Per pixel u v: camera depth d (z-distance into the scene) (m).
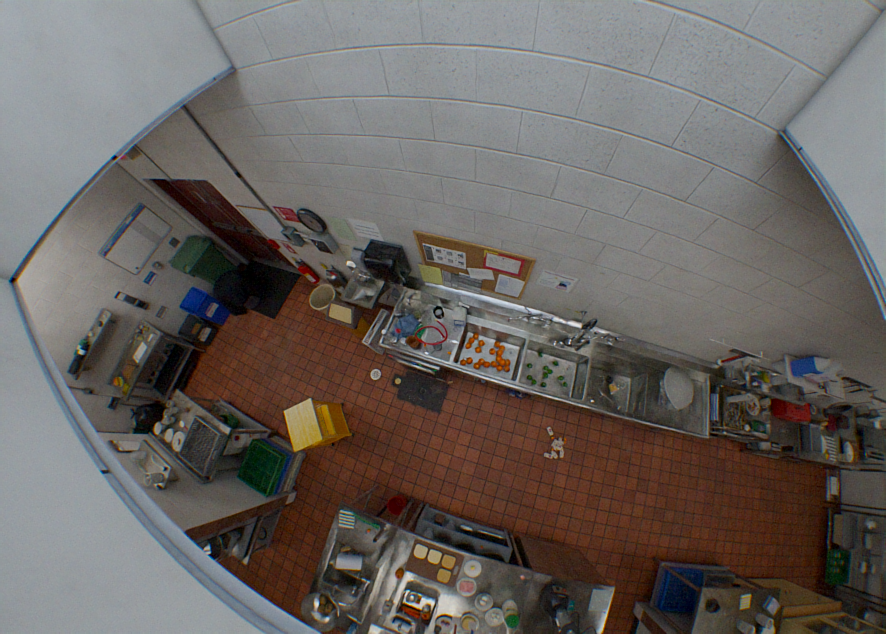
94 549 0.095
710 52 0.436
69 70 0.299
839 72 0.280
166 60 0.554
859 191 0.289
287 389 3.134
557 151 0.922
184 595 0.115
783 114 0.457
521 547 2.132
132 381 2.282
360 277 2.590
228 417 2.589
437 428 2.938
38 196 0.355
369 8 0.582
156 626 0.081
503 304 2.307
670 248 1.135
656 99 0.615
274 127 1.137
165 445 1.953
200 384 3.145
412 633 1.433
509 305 2.298
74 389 1.788
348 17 0.614
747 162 0.635
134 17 0.380
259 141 1.254
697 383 2.192
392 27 0.635
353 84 0.858
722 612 1.316
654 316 1.719
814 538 1.931
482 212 1.386
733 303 1.265
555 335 2.338
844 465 1.627
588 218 1.178
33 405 0.151
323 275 3.221
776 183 0.633
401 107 0.924
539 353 2.630
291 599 2.078
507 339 2.635
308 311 3.606
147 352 2.448
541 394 2.177
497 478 2.697
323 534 2.426
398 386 3.144
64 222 1.449
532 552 2.007
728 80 0.471
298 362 3.287
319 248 2.244
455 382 3.157
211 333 3.382
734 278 1.106
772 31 0.316
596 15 0.477
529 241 1.484
